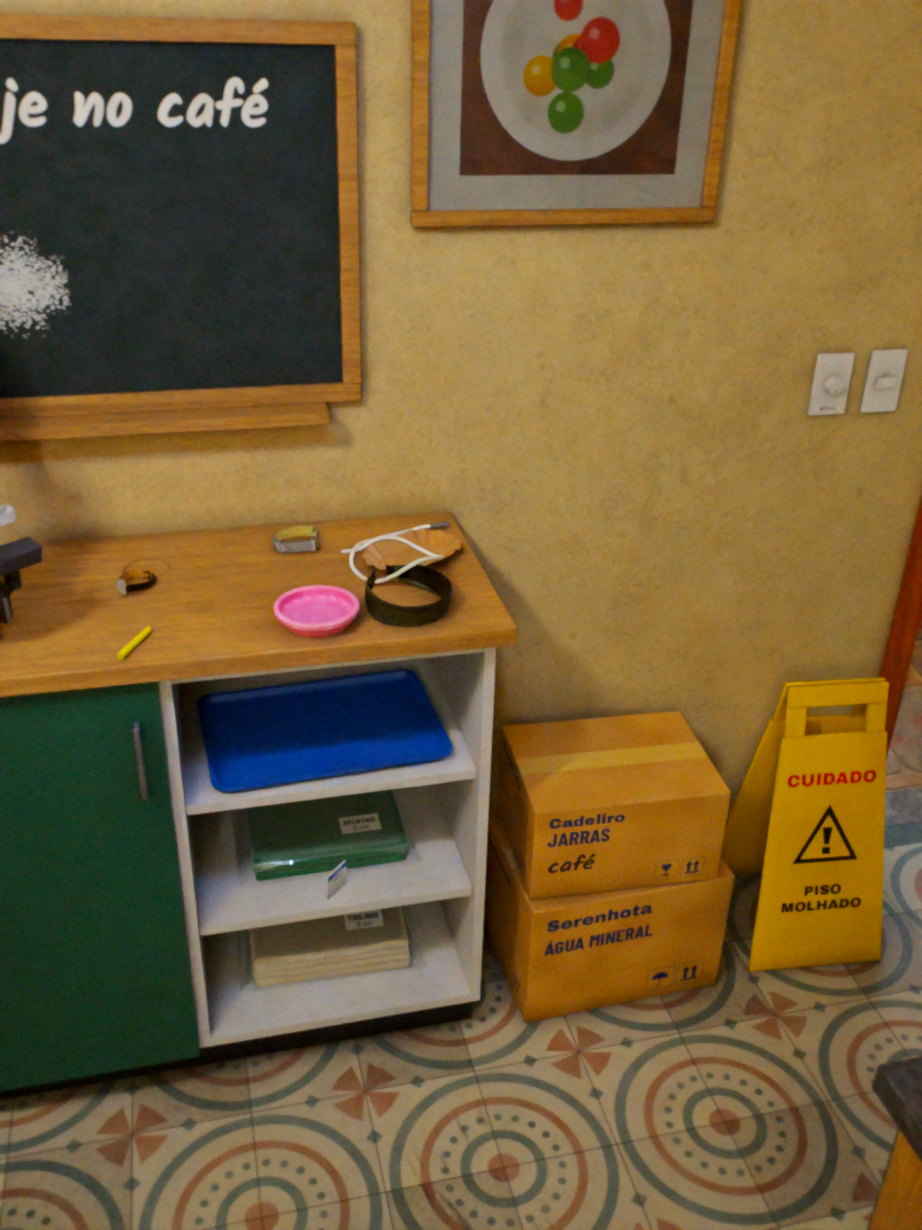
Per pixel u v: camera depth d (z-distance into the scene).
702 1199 1.897
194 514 1.974
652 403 2.084
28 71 1.598
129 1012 1.909
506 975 2.298
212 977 2.131
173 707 1.682
